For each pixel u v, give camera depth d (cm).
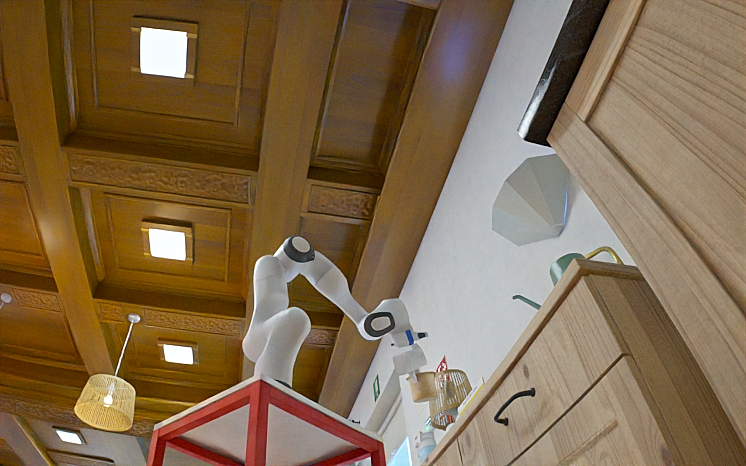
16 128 246.1
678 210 38.9
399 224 293.0
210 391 449.3
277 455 119.5
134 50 229.4
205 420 98.3
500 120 211.5
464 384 181.1
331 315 384.0
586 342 76.1
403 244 304.5
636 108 45.7
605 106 51.0
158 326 357.2
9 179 273.6
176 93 253.6
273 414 103.5
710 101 35.6
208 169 267.7
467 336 217.9
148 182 268.9
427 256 289.5
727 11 33.2
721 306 32.2
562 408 79.2
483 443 105.4
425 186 275.6
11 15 188.9
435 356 253.8
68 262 303.5
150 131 267.2
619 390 65.9
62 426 466.2
